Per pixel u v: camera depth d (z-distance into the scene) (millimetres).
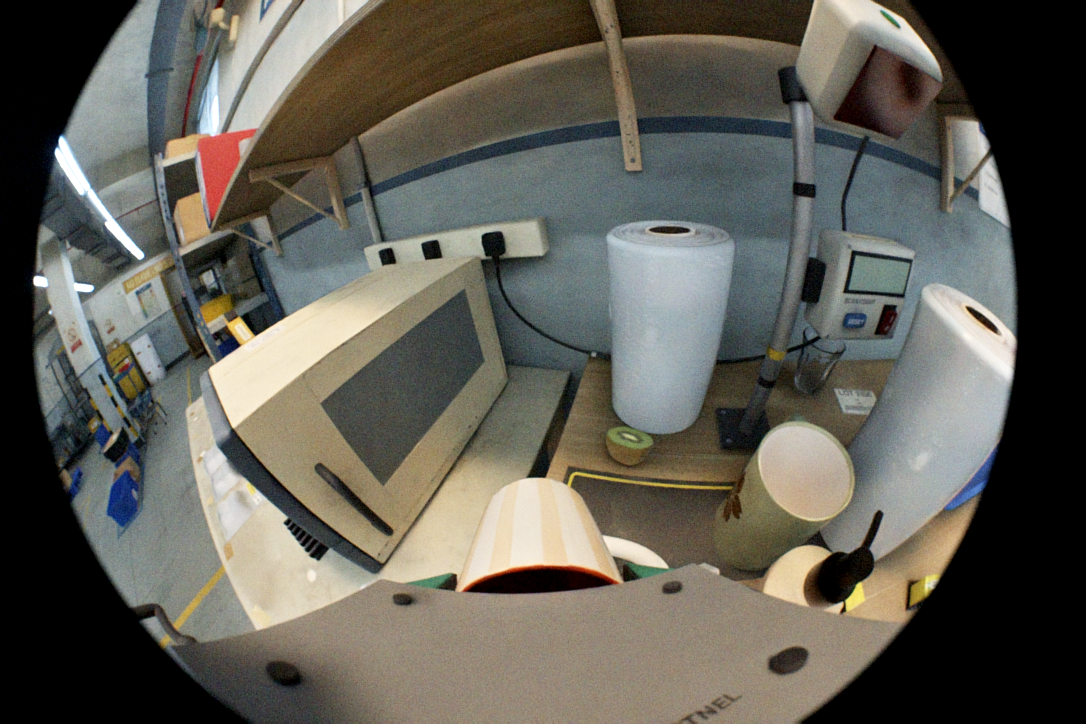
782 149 255
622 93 244
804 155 135
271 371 196
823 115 75
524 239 443
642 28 234
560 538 98
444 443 367
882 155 152
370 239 645
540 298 536
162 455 950
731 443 269
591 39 276
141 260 2182
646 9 187
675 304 241
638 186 378
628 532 219
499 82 370
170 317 3034
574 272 485
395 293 336
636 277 255
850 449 131
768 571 77
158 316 2715
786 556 76
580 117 359
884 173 163
